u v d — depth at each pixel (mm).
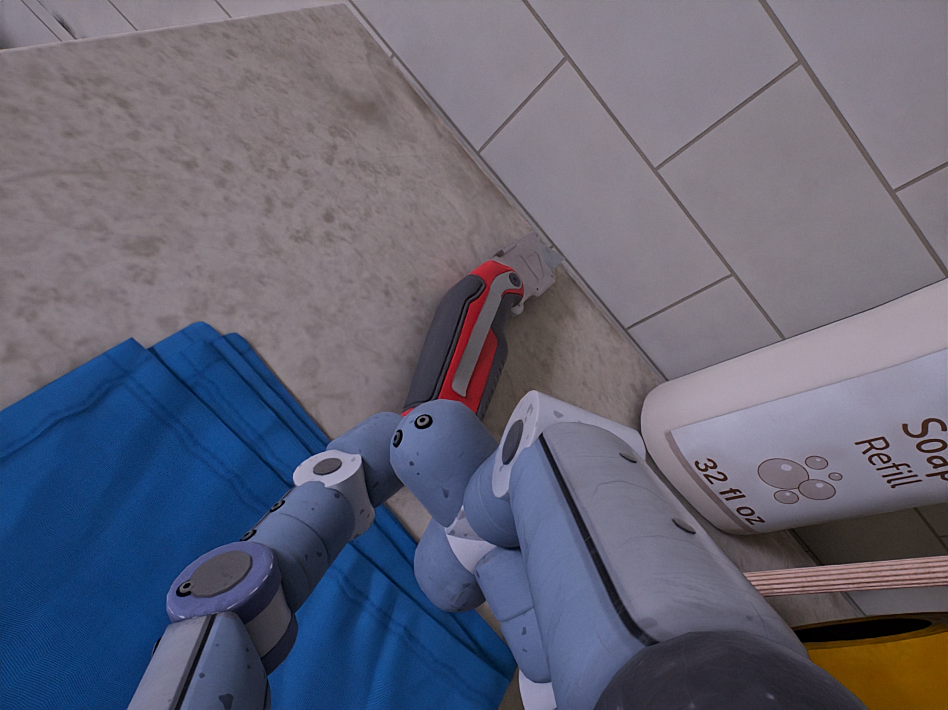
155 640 122
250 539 99
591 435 67
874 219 258
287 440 161
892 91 228
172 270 164
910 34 216
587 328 300
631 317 349
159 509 133
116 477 130
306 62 242
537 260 272
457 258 253
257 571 90
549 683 94
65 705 109
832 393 217
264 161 204
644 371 321
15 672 107
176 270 165
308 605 145
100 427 132
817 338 236
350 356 192
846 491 237
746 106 254
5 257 138
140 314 153
